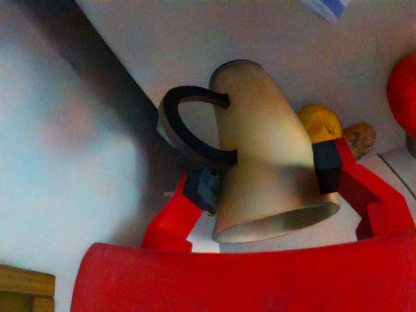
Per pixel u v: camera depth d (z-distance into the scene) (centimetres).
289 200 6.9
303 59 14.8
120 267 5.7
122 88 21.0
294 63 15.2
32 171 8.1
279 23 11.6
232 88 13.1
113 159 17.8
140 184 21.7
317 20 11.3
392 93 14.2
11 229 5.7
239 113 11.6
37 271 6.6
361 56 14.3
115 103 19.3
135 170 21.4
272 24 11.7
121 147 19.5
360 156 27.8
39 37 7.5
